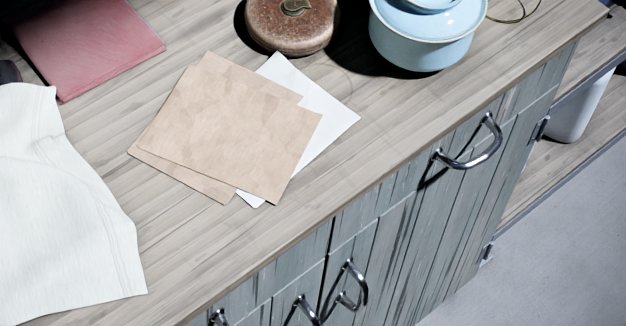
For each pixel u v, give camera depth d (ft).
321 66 4.139
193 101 4.018
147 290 3.554
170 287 3.561
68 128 3.951
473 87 4.084
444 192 4.703
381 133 3.950
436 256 5.385
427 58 3.967
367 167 3.858
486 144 4.633
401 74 4.119
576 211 6.974
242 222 3.715
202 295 3.545
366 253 4.543
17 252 3.561
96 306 3.517
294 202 3.766
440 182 4.560
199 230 3.694
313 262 4.153
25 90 3.921
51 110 3.989
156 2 4.334
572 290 6.628
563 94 5.441
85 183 3.726
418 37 3.882
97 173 3.832
